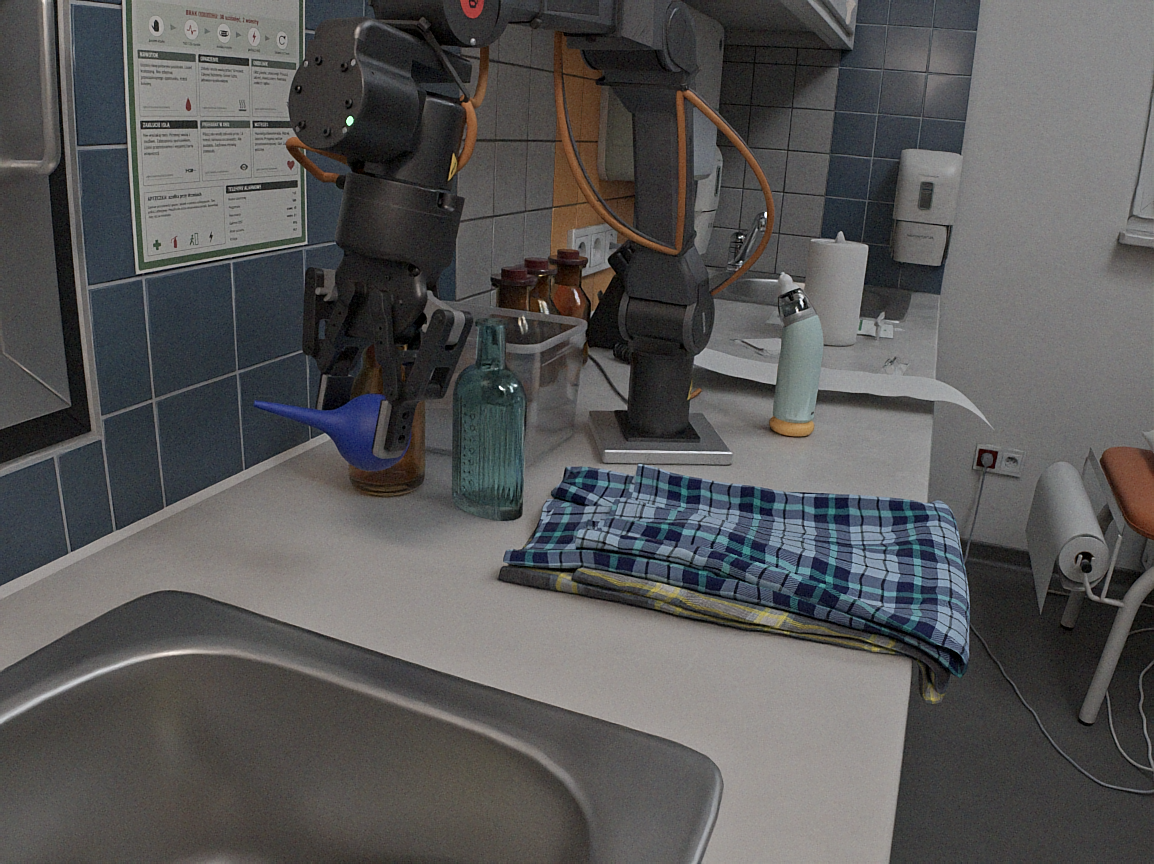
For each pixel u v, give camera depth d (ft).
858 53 6.529
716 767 1.543
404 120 1.630
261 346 2.684
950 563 2.165
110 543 2.233
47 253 1.876
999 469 8.576
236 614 1.939
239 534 2.335
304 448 2.953
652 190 2.771
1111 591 8.379
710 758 1.568
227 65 2.327
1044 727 6.297
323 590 2.085
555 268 3.664
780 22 6.188
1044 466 8.429
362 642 1.886
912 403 3.840
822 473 2.976
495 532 2.434
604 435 3.090
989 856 5.066
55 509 2.071
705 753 1.593
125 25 1.993
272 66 2.488
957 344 8.450
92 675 1.705
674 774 1.525
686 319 2.897
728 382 4.007
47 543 2.063
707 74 5.182
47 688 1.637
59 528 2.091
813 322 3.199
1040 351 8.159
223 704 1.840
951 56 6.279
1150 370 7.801
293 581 2.116
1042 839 5.190
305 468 2.800
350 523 2.439
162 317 2.296
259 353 2.681
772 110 6.901
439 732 1.665
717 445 3.048
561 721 1.655
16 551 1.981
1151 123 7.471
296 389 2.877
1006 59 7.567
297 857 1.910
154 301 2.261
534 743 1.592
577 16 2.078
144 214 2.170
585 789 1.484
